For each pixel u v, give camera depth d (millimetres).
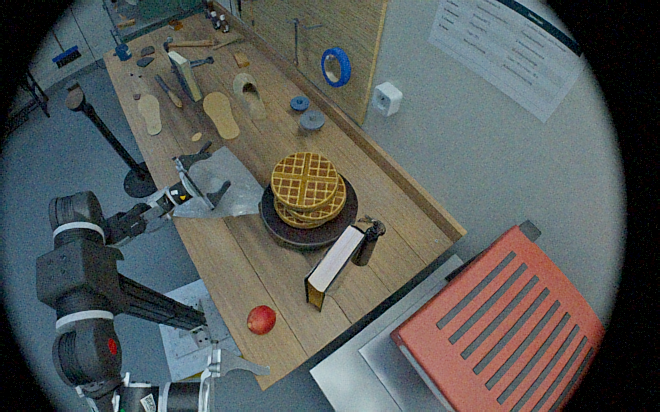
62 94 2588
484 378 401
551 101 421
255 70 1213
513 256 490
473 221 740
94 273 479
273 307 747
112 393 430
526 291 459
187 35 1376
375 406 684
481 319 443
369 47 704
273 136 1028
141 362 1466
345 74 784
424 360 417
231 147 1006
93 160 2144
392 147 878
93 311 451
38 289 430
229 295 762
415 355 423
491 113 537
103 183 2034
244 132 1039
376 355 732
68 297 444
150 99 1137
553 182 492
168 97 1143
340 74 796
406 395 684
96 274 484
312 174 711
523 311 446
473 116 578
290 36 995
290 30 972
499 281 472
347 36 749
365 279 780
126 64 1277
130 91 1174
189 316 960
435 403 672
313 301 717
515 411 371
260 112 1036
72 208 533
